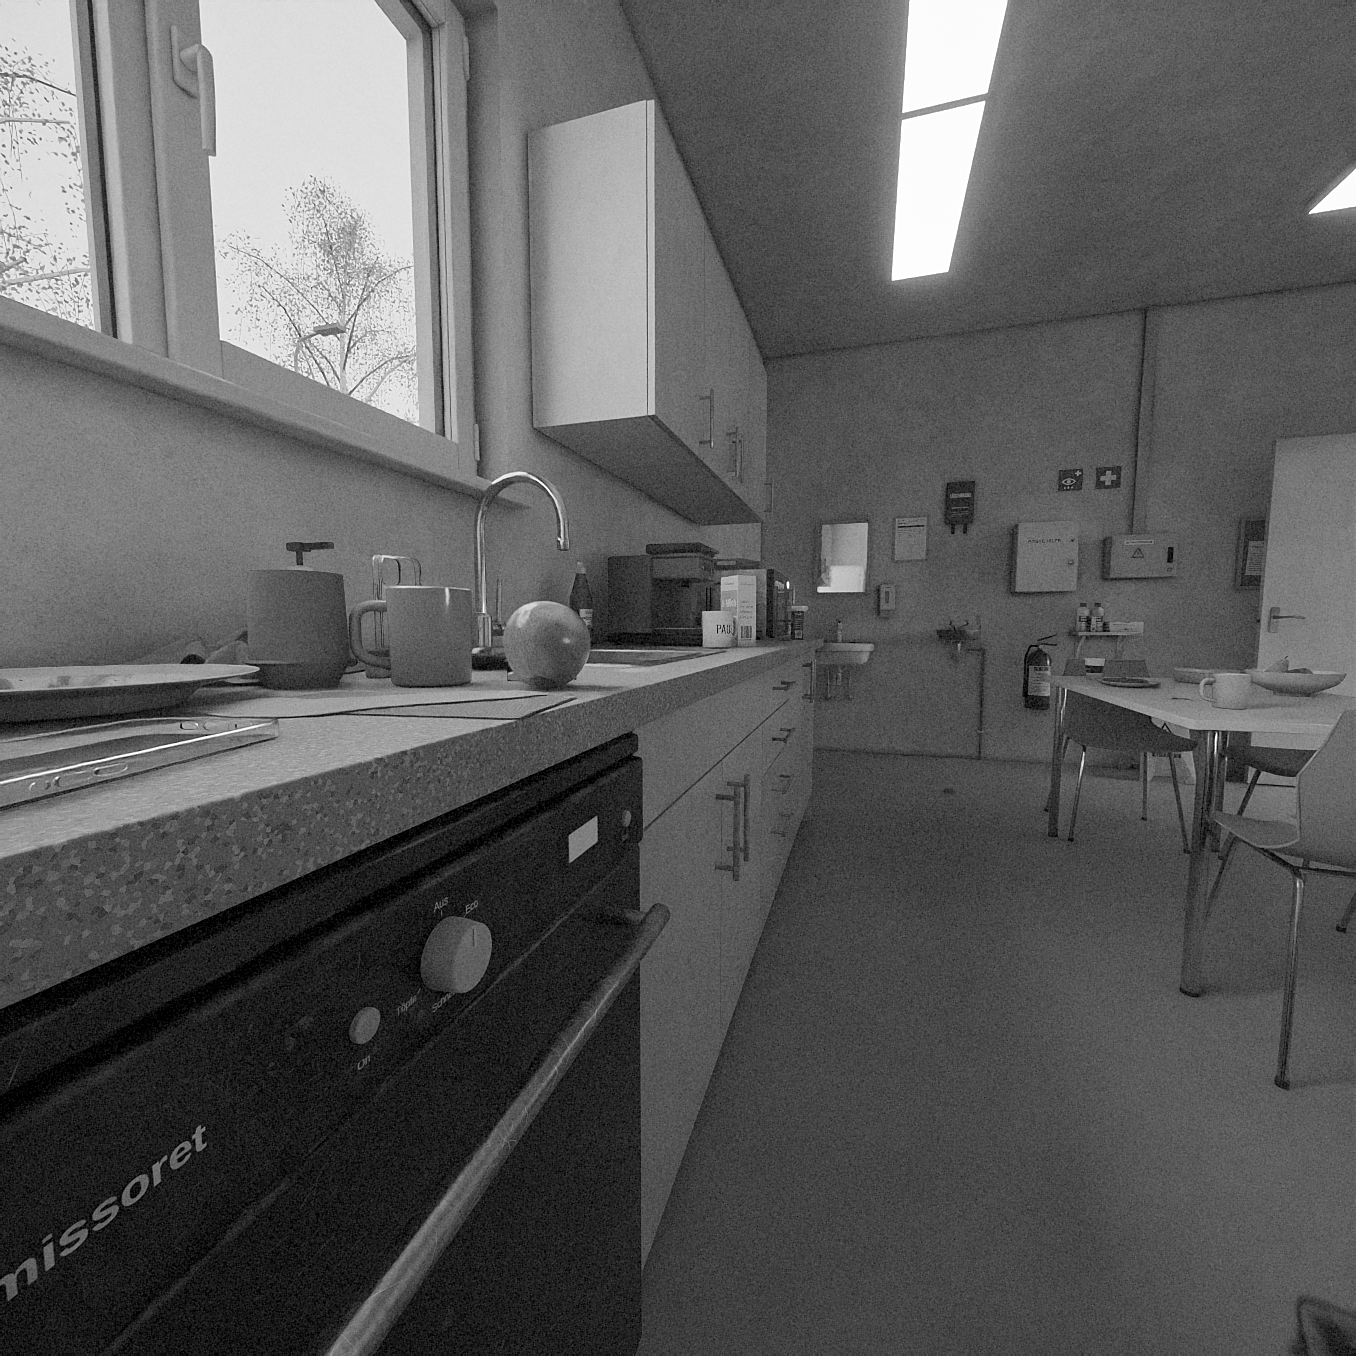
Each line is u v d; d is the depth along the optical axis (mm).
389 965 319
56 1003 194
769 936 1891
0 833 175
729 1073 1313
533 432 1548
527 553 1537
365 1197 313
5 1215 177
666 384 1514
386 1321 246
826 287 3645
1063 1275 906
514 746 383
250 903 261
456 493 1269
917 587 4432
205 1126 231
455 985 337
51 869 166
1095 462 4037
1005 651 4292
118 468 701
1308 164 2668
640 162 1401
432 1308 365
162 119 790
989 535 4262
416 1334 352
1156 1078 1300
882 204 2925
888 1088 1271
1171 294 3717
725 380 2102
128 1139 206
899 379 4354
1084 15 2018
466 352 1384
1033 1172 1076
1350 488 3453
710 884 1053
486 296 1424
